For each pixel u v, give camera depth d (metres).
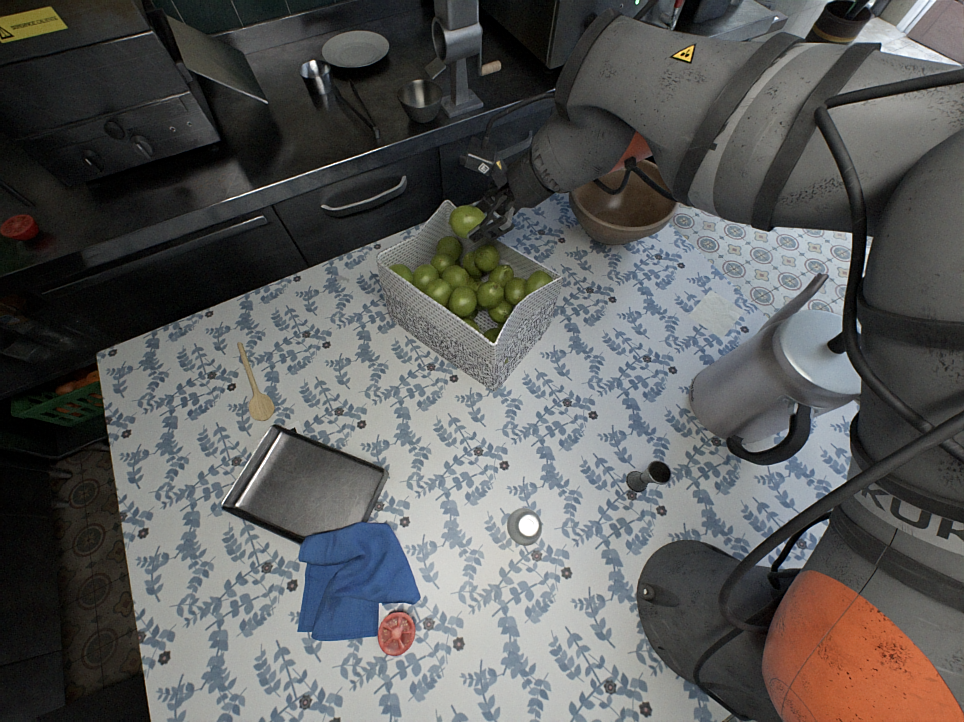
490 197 0.659
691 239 2.019
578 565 0.715
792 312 0.754
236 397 0.860
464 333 0.722
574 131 0.463
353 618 0.678
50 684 1.078
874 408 0.265
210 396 0.861
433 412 0.843
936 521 0.255
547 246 1.043
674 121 0.345
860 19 2.077
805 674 0.327
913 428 0.242
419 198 1.179
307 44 1.172
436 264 0.859
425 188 1.159
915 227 0.199
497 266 0.848
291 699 0.633
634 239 0.957
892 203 0.214
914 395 0.229
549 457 0.800
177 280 1.017
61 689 1.097
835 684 0.307
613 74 0.375
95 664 1.255
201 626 0.676
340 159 0.949
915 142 0.259
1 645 1.018
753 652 0.484
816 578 0.337
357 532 0.693
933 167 0.199
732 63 0.313
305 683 0.642
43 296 0.889
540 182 0.548
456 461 0.797
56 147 0.795
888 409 0.252
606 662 0.652
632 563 0.716
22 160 0.952
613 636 0.668
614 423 0.831
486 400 0.854
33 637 1.092
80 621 1.305
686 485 0.775
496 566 0.714
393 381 0.875
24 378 1.118
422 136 0.995
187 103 0.843
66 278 0.877
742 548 0.726
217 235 0.943
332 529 0.739
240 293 1.149
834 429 0.823
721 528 0.741
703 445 0.810
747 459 0.694
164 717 0.624
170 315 1.095
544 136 0.501
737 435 0.778
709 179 0.335
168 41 0.860
